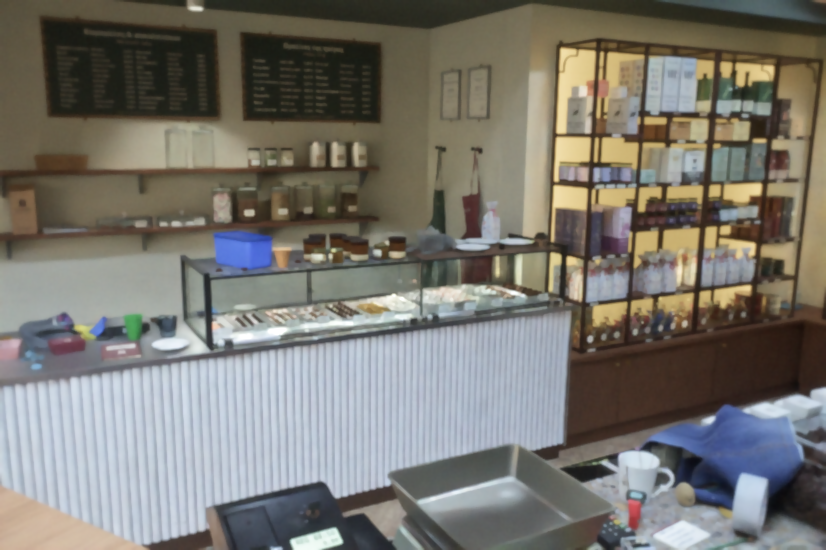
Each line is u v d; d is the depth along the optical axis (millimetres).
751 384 4843
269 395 3141
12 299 4053
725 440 1691
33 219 3923
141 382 2868
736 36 4793
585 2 3945
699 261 4447
